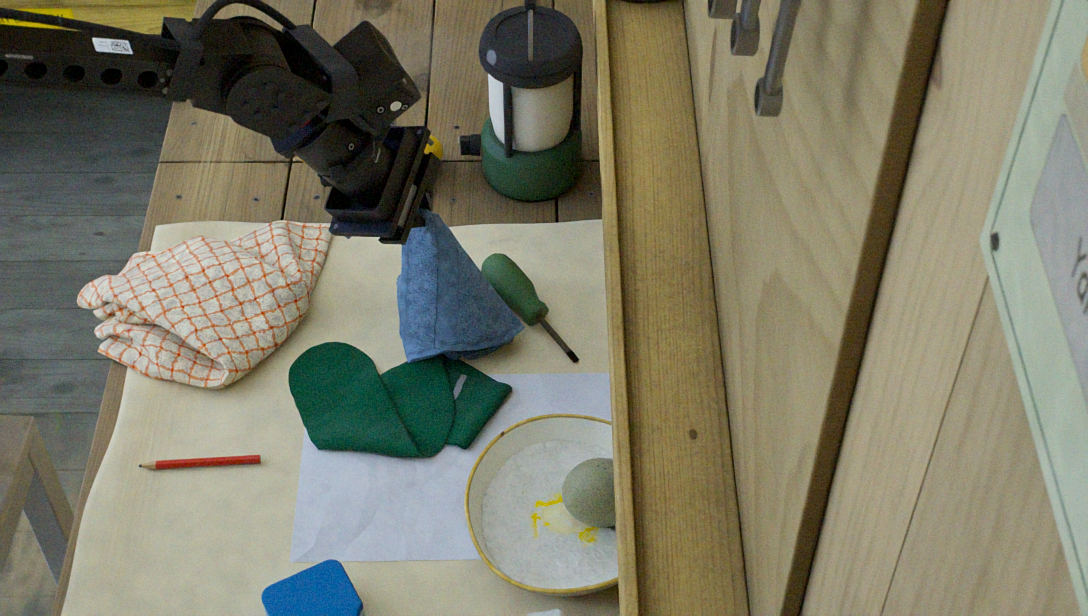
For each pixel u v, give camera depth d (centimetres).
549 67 150.1
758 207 106.8
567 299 153.7
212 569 132.2
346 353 148.4
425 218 136.2
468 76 177.0
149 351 145.2
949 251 62.4
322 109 120.3
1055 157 48.6
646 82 152.0
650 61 154.2
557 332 150.8
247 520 135.6
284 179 165.1
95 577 131.5
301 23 183.2
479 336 143.5
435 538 134.5
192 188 164.0
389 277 155.5
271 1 186.0
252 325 146.7
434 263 138.4
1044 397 49.8
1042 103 49.8
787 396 94.7
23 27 110.1
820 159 83.3
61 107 308.5
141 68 112.9
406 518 135.9
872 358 76.9
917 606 68.0
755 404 108.7
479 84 176.0
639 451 121.6
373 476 138.9
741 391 116.2
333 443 140.0
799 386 90.3
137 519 135.6
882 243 72.9
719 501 118.4
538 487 133.8
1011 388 54.3
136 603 129.9
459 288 140.3
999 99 55.6
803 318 88.9
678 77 152.6
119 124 305.2
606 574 128.1
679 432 122.9
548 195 162.5
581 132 162.7
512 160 159.2
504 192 162.8
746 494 113.7
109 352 147.7
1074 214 46.9
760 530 106.6
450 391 144.7
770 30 100.9
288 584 127.1
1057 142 48.4
